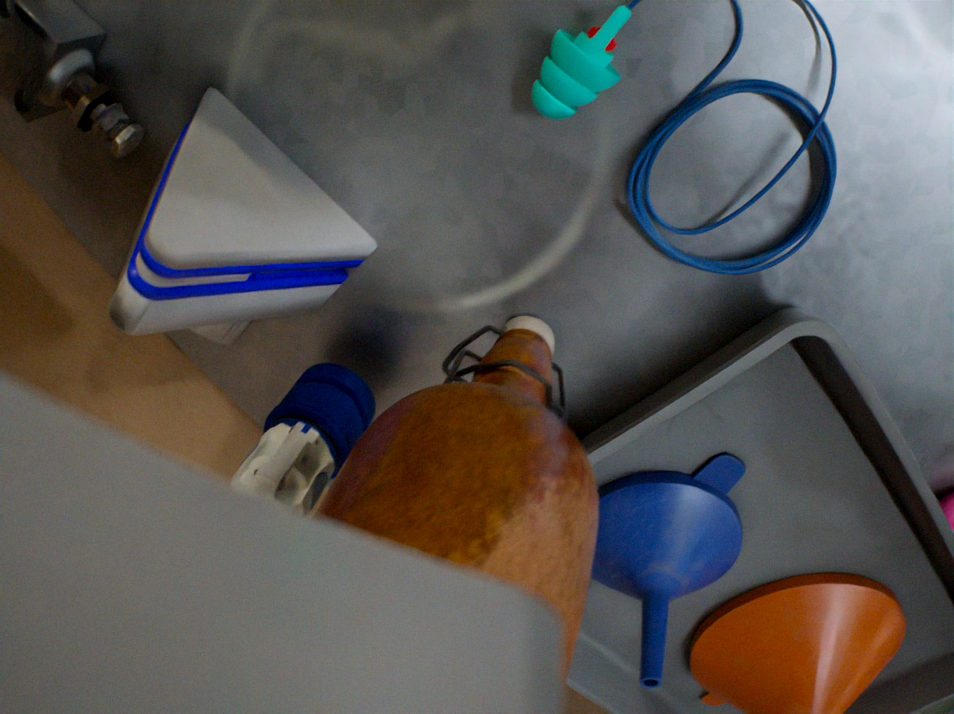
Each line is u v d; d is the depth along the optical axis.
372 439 0.196
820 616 0.333
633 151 0.260
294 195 0.284
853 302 0.265
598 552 0.344
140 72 0.292
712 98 0.229
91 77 0.284
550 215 0.283
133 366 0.362
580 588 0.172
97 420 0.325
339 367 0.330
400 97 0.272
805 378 0.287
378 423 0.206
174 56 0.284
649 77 0.242
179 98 0.295
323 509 0.178
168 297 0.235
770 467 0.317
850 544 0.330
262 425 0.395
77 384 0.326
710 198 0.261
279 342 0.358
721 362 0.273
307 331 0.349
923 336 0.262
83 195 0.341
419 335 0.332
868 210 0.243
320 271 0.303
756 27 0.220
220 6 0.266
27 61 0.261
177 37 0.278
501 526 0.160
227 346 0.369
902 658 0.371
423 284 0.317
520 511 0.167
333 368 0.329
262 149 0.287
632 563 0.324
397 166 0.289
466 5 0.245
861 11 0.203
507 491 0.170
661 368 0.308
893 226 0.242
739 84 0.225
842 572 0.342
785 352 0.283
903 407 0.283
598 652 0.423
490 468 0.174
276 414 0.305
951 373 0.266
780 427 0.304
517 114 0.264
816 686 0.321
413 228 0.303
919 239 0.241
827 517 0.324
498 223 0.291
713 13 0.222
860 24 0.206
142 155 0.317
